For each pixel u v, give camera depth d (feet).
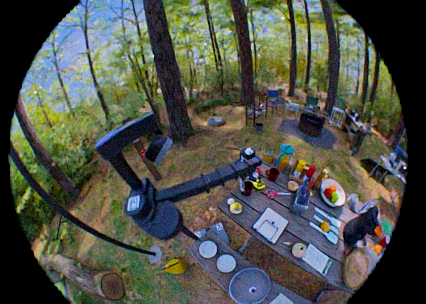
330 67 6.747
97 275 1.305
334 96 8.596
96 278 1.149
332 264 0.595
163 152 1.158
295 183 2.214
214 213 4.521
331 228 1.113
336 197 1.394
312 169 1.850
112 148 0.733
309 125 7.359
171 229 0.859
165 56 5.771
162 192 1.193
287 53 46.323
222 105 18.749
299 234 1.386
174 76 7.040
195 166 7.179
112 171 8.388
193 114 16.693
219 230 3.459
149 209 0.918
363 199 2.073
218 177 1.260
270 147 7.421
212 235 2.628
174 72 6.832
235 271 1.752
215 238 2.547
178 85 7.631
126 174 0.943
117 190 6.355
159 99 11.054
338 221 1.137
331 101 9.373
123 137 0.831
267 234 1.557
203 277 2.465
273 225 1.633
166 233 0.813
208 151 8.264
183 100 8.590
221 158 7.382
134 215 0.778
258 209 2.072
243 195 2.424
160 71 6.472
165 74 6.635
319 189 1.925
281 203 2.027
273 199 2.168
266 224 1.711
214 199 5.093
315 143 6.760
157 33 4.419
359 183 2.819
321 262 0.758
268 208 1.955
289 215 1.761
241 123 11.370
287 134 8.444
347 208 1.193
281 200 2.081
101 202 5.515
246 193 2.295
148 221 0.870
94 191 6.488
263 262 2.525
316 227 1.312
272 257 2.563
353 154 4.347
